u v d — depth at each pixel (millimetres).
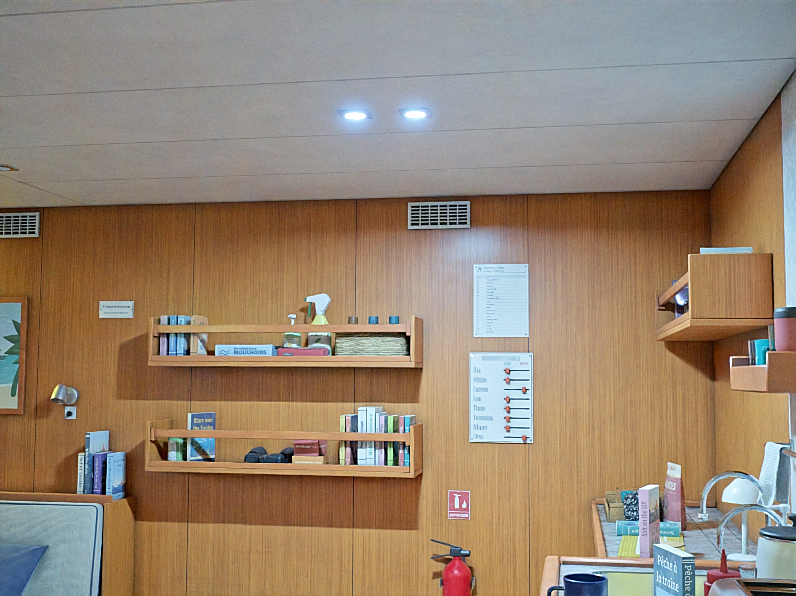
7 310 4015
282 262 3841
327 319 3790
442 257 3730
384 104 2487
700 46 2037
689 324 2494
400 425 3544
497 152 3010
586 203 3650
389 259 3766
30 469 3958
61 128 2748
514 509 3605
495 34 1974
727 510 3227
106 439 3880
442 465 3665
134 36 1998
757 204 2664
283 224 3853
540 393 3623
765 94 2378
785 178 2315
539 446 3608
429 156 3070
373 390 3735
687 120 2622
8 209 4071
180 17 1890
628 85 2312
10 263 4049
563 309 3633
